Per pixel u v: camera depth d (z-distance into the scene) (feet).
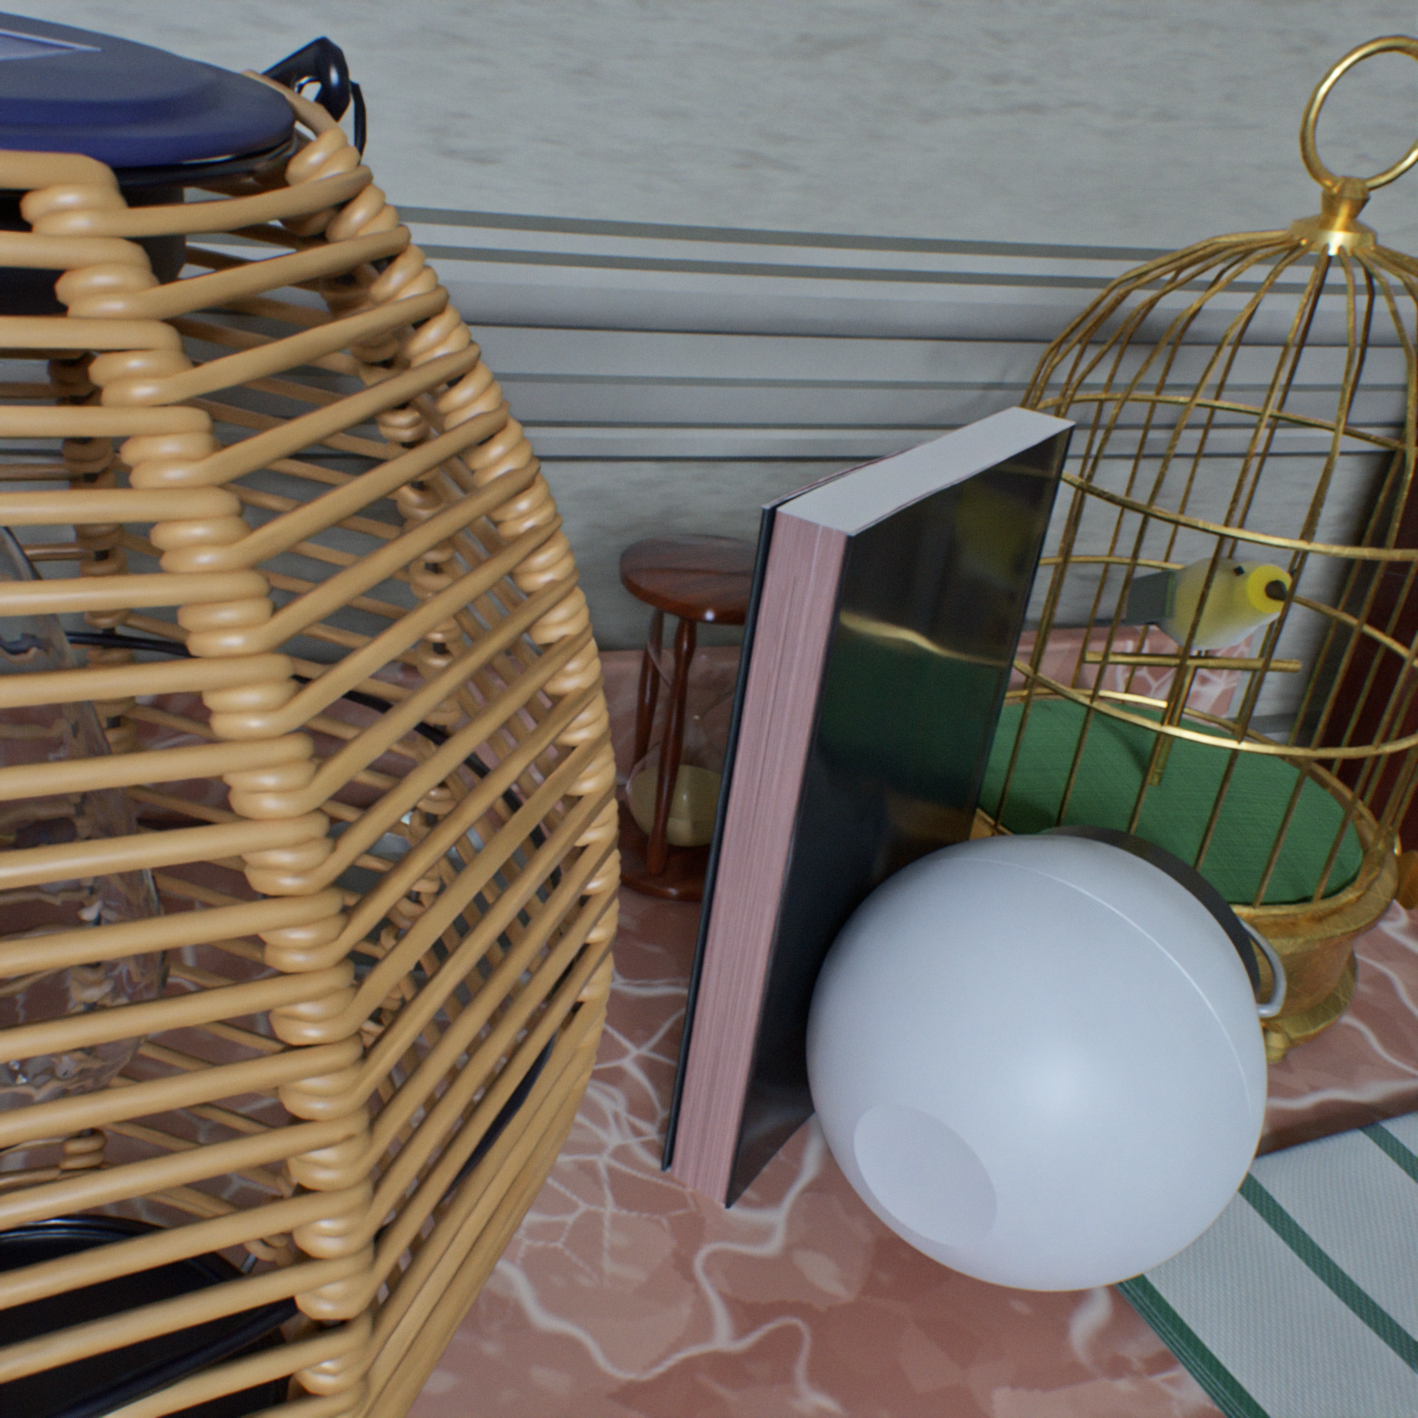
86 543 1.138
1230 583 1.621
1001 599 1.476
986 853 1.313
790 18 1.901
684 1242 1.393
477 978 1.102
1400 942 2.002
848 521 1.142
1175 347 1.826
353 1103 0.606
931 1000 1.217
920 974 1.233
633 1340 1.293
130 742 1.230
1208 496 2.508
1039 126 2.087
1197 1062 1.193
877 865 1.450
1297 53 2.174
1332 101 2.231
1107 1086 1.168
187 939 0.553
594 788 0.836
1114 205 2.186
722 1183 1.431
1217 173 2.221
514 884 0.745
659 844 1.844
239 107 0.685
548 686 0.808
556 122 1.861
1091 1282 1.253
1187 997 1.208
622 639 2.246
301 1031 0.586
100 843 0.536
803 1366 1.292
